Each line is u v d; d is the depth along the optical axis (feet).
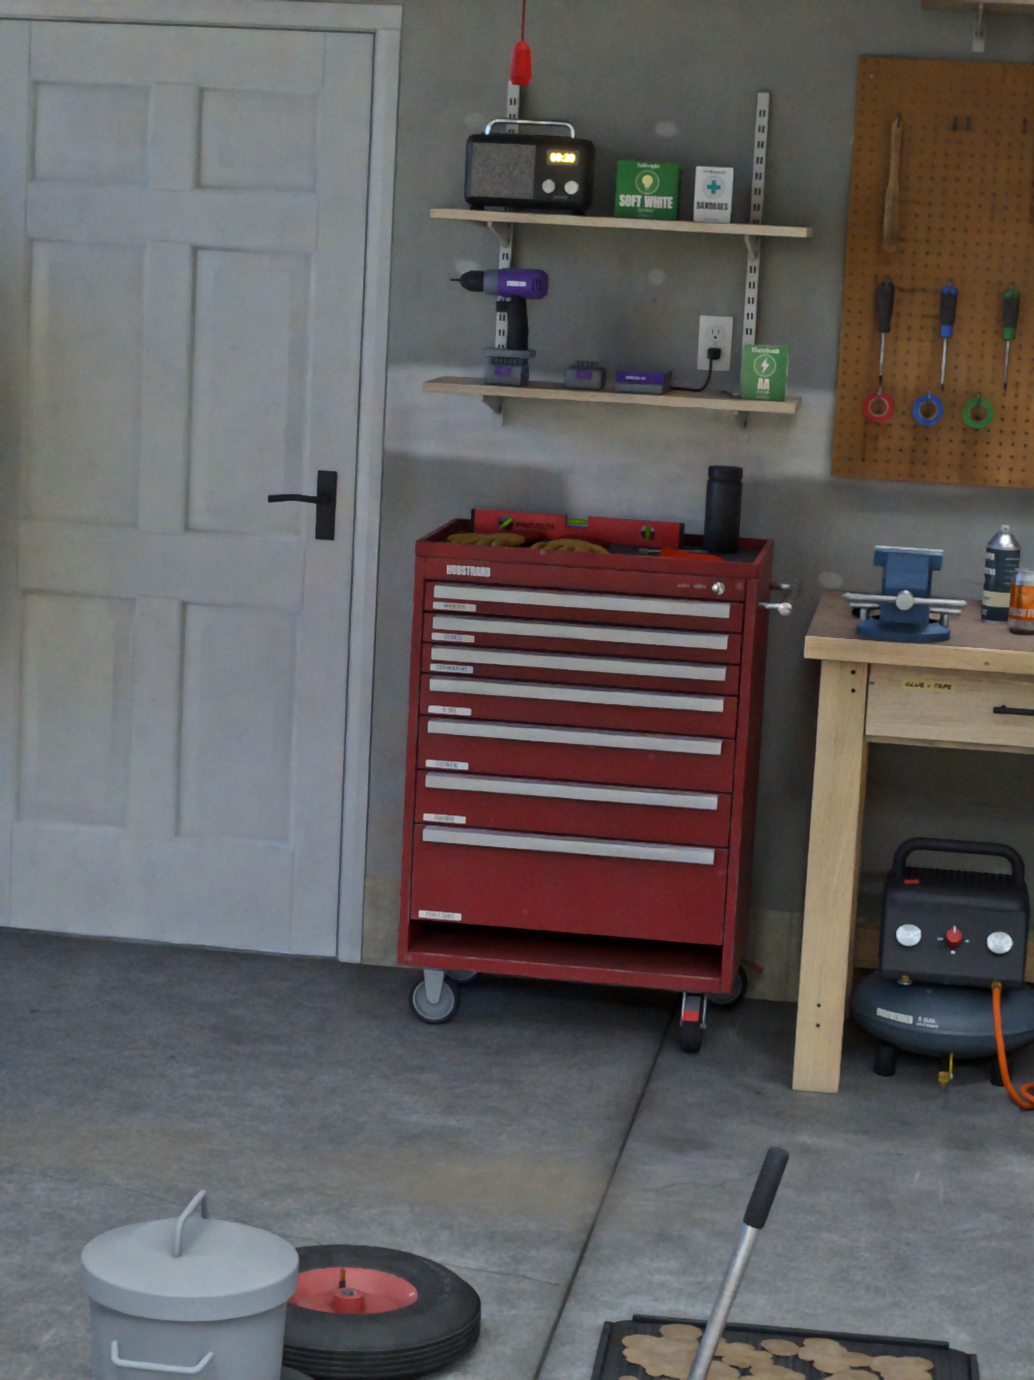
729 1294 11.540
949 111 19.605
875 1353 14.397
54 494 21.129
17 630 21.327
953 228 19.804
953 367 19.870
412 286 20.428
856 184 19.775
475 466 20.562
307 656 21.020
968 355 19.923
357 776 21.050
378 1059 18.947
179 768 21.331
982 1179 17.160
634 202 19.339
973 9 19.322
